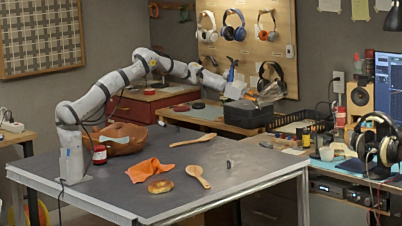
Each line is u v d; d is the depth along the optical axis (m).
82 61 4.790
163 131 3.910
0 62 4.419
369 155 3.263
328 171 3.323
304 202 3.340
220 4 4.601
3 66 4.418
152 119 4.648
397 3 2.967
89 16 4.874
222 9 4.594
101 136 3.696
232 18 4.541
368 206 3.203
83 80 4.886
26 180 3.296
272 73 4.363
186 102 4.830
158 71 4.865
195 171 3.191
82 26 4.845
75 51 4.757
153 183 3.013
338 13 3.981
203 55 4.790
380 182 3.135
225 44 4.622
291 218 3.607
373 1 3.809
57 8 4.636
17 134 3.980
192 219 4.583
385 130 3.206
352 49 3.952
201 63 4.749
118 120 4.882
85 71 4.890
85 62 4.884
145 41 5.206
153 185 2.996
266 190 3.705
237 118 4.103
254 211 3.730
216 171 3.211
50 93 4.727
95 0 4.895
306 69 4.208
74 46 4.747
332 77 4.079
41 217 4.483
